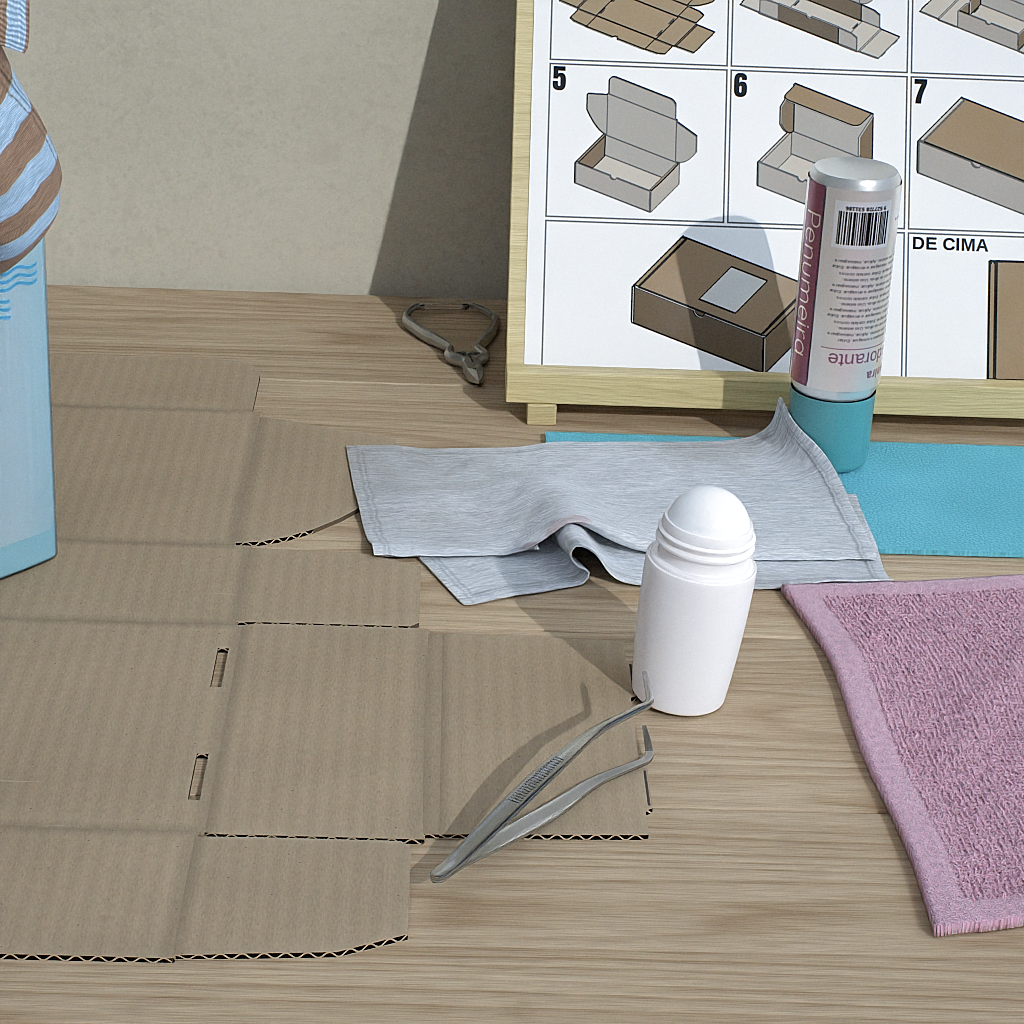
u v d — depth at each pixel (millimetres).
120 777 952
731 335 1325
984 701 1033
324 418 1308
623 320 1324
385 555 1143
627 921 880
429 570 1141
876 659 1068
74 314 1441
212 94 1452
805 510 1207
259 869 896
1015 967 864
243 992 831
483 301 1493
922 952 870
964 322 1331
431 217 1487
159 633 1065
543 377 1303
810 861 923
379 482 1222
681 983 847
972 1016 836
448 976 845
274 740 983
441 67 1448
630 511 1194
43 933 853
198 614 1083
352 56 1444
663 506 1204
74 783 946
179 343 1404
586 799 952
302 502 1199
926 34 1340
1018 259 1334
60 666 1033
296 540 1165
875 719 1016
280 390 1343
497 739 992
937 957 868
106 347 1393
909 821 943
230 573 1123
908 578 1156
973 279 1332
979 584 1141
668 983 846
